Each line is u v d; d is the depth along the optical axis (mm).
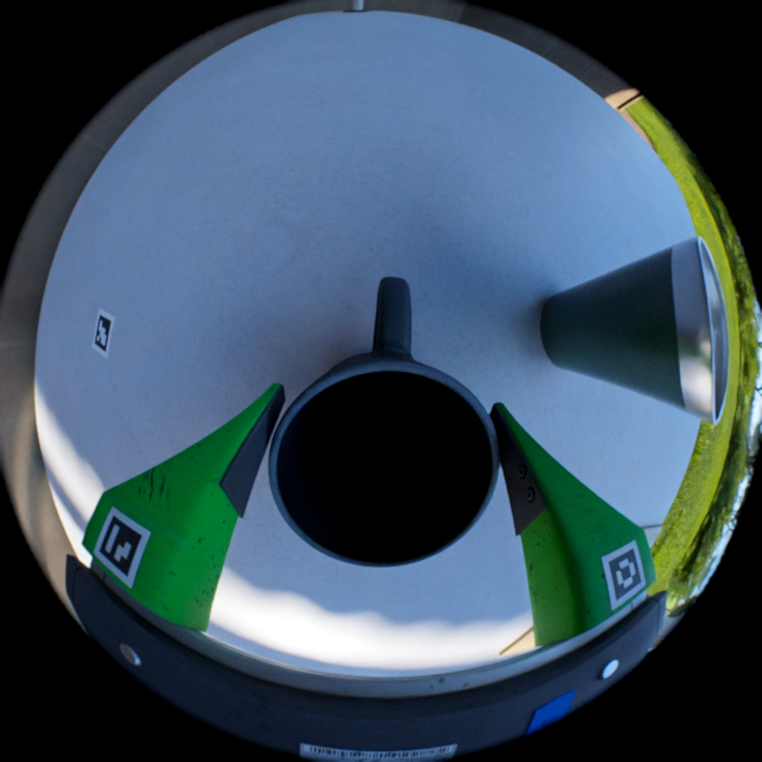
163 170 144
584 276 177
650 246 177
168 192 149
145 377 167
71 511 175
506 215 169
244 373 172
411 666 225
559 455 191
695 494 1305
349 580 194
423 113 154
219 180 153
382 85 147
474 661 235
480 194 166
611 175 164
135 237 152
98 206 135
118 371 165
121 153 122
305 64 133
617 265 177
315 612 199
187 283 163
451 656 225
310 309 170
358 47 129
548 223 171
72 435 165
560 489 62
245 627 202
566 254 174
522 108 152
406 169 162
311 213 163
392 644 212
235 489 65
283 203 161
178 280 162
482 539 196
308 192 161
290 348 172
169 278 161
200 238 159
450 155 161
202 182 152
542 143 160
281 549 188
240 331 169
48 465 162
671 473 219
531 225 170
